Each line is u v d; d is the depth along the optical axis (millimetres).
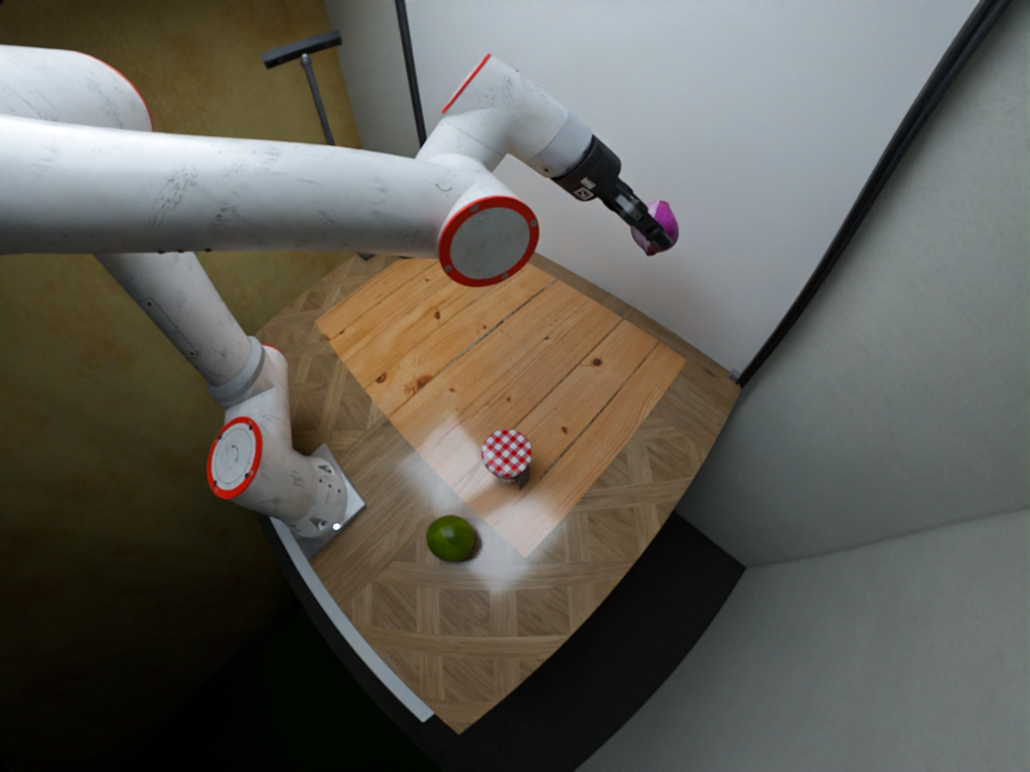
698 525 1244
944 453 306
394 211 184
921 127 141
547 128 256
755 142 311
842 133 215
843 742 237
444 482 526
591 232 662
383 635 384
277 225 145
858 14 122
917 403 327
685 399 603
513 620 410
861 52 143
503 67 210
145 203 83
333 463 523
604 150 295
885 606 369
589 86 408
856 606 446
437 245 218
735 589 1091
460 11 387
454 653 378
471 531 440
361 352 666
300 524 406
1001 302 167
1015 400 185
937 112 135
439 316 714
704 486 1035
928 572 320
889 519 462
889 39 119
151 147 76
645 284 658
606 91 399
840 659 378
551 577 446
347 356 662
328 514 441
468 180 212
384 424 581
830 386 478
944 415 288
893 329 319
